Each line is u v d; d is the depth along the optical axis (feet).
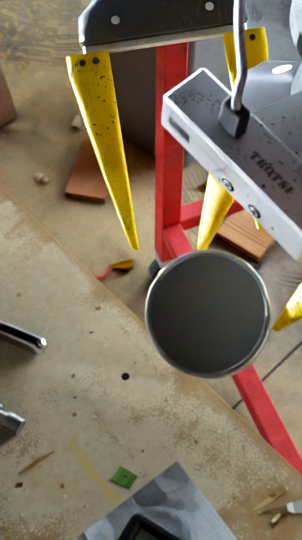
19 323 2.803
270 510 2.463
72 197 6.960
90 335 2.789
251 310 1.864
